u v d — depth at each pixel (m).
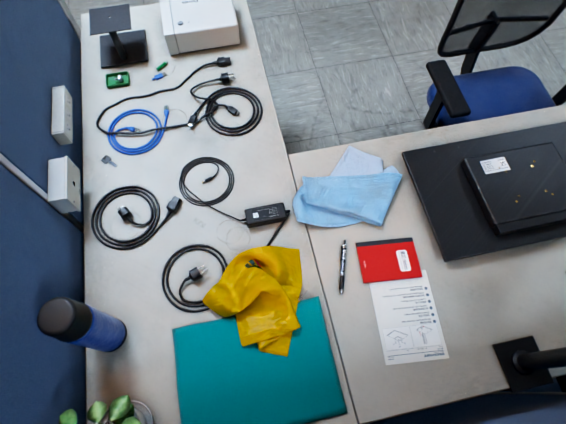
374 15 2.430
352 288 0.994
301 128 2.087
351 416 0.878
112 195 1.095
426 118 1.570
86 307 0.767
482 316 0.966
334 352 0.932
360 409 0.883
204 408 0.879
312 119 2.111
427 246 1.040
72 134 1.092
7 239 0.760
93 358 0.926
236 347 0.931
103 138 1.177
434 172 1.093
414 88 2.198
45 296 0.857
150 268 1.015
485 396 1.399
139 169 1.134
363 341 0.942
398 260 1.018
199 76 1.275
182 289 0.993
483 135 1.183
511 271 1.013
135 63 1.297
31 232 0.850
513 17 1.502
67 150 1.124
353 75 2.235
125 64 1.288
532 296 0.986
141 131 1.188
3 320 0.702
